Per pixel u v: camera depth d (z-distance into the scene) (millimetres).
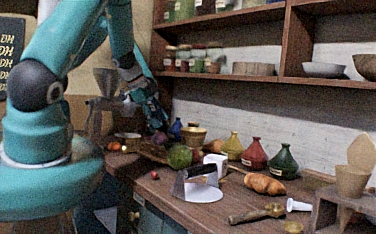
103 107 1282
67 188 622
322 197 651
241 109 1376
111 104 1296
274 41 1235
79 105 1514
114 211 1620
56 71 585
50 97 581
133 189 950
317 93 1087
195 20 1378
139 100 965
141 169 1062
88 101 1264
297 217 767
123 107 1332
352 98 987
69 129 919
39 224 1467
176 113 1784
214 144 1388
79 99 1510
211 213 751
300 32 1039
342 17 1008
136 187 935
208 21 1348
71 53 607
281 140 1208
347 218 641
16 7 1275
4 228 1360
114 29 839
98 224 1637
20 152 590
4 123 585
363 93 957
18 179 566
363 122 957
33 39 581
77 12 617
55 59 581
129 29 854
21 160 597
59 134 620
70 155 672
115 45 878
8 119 583
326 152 1060
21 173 580
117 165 1086
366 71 785
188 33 1691
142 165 1111
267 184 892
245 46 1358
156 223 904
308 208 794
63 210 637
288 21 996
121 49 885
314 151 1096
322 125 1072
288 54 1015
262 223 719
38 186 576
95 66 1536
